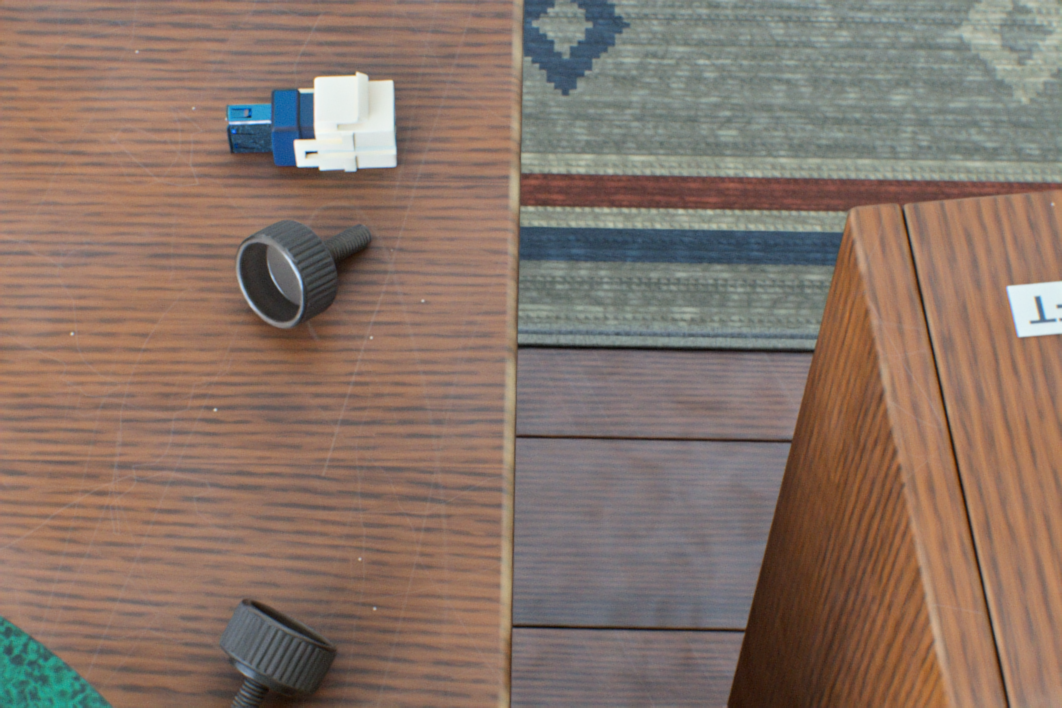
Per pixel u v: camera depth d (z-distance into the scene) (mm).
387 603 523
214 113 584
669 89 1620
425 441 542
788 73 1627
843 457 544
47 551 529
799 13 1650
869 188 1583
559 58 1631
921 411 491
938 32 1644
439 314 557
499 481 537
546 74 1625
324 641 511
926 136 1603
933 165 1592
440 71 590
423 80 589
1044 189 1584
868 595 530
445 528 532
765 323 1535
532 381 1519
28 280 561
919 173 1589
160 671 515
